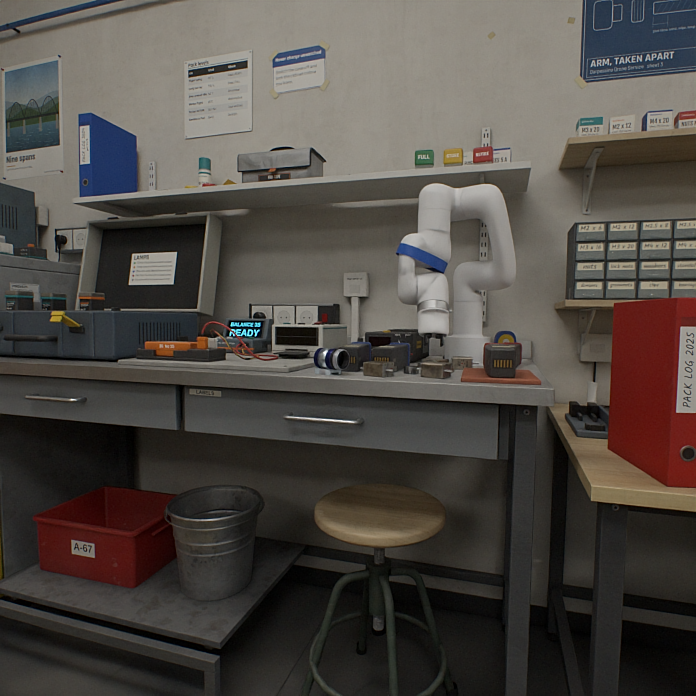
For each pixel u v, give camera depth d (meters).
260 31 1.696
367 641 1.449
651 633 1.435
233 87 1.734
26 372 1.164
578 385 1.460
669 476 0.722
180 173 1.822
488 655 1.393
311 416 0.984
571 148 1.263
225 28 1.735
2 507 1.489
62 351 1.238
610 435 0.928
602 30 1.387
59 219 2.005
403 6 1.548
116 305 1.707
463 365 1.122
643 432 0.799
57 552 1.441
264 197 1.553
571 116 1.424
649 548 1.428
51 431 1.650
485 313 1.512
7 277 1.485
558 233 1.453
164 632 1.199
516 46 1.457
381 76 1.581
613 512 0.757
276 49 1.683
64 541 1.431
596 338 1.411
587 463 0.843
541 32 1.435
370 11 1.580
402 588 1.653
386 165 1.593
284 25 1.669
